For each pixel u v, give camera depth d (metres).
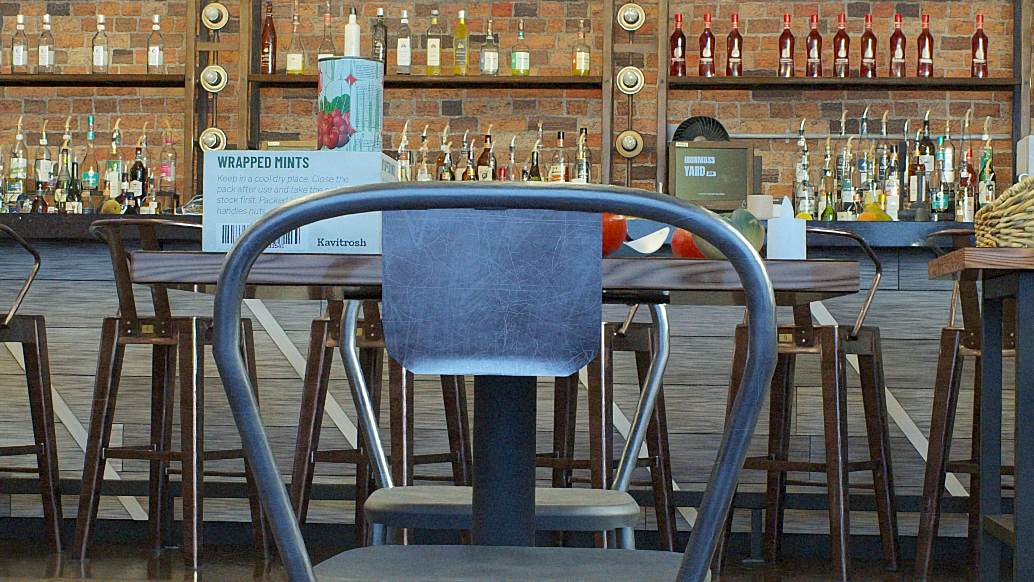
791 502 7.050
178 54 10.530
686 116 10.322
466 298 1.972
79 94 10.565
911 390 7.211
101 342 6.778
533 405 2.699
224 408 7.398
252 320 7.398
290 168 2.509
